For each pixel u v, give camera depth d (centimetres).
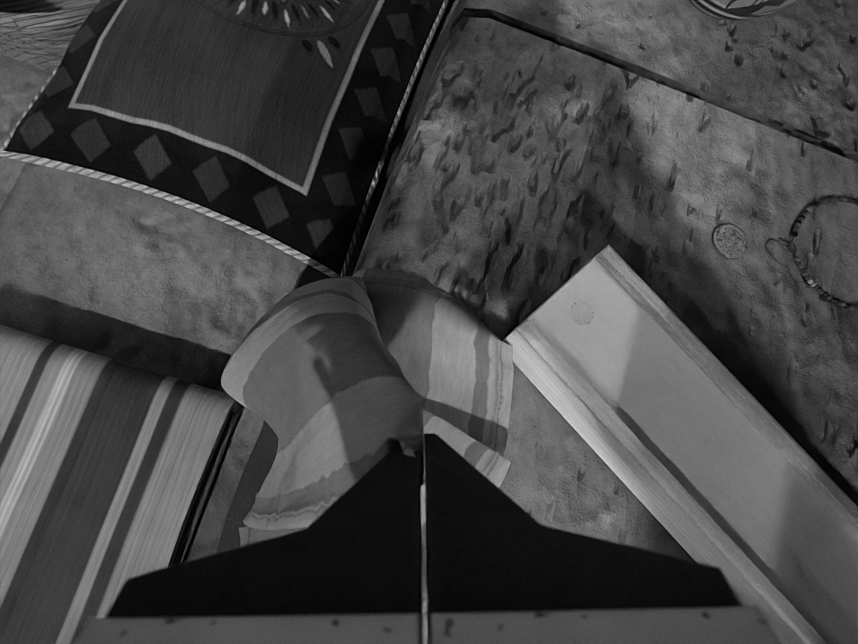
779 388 30.4
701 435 26.1
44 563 37.1
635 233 31.4
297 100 42.3
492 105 32.2
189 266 47.1
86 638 6.5
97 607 36.9
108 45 42.0
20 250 45.9
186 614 7.1
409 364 28.2
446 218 30.3
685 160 32.9
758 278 31.7
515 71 32.9
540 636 6.5
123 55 41.7
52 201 47.1
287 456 25.8
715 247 31.6
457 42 33.6
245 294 47.2
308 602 7.3
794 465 26.1
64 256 46.1
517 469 27.7
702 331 30.6
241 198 42.7
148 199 48.0
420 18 48.0
